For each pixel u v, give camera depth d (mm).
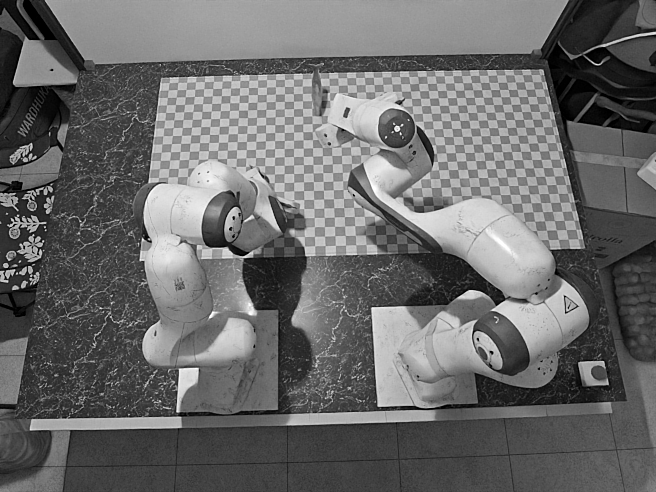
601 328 1425
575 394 1359
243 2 1532
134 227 1542
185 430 2042
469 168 1615
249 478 1976
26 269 1730
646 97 1971
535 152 1637
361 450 2014
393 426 2047
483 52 1778
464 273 1486
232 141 1653
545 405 1352
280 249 1514
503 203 1569
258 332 1413
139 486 1964
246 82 1741
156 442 2025
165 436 2033
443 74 1753
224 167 956
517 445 2018
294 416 1343
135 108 1704
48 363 1391
